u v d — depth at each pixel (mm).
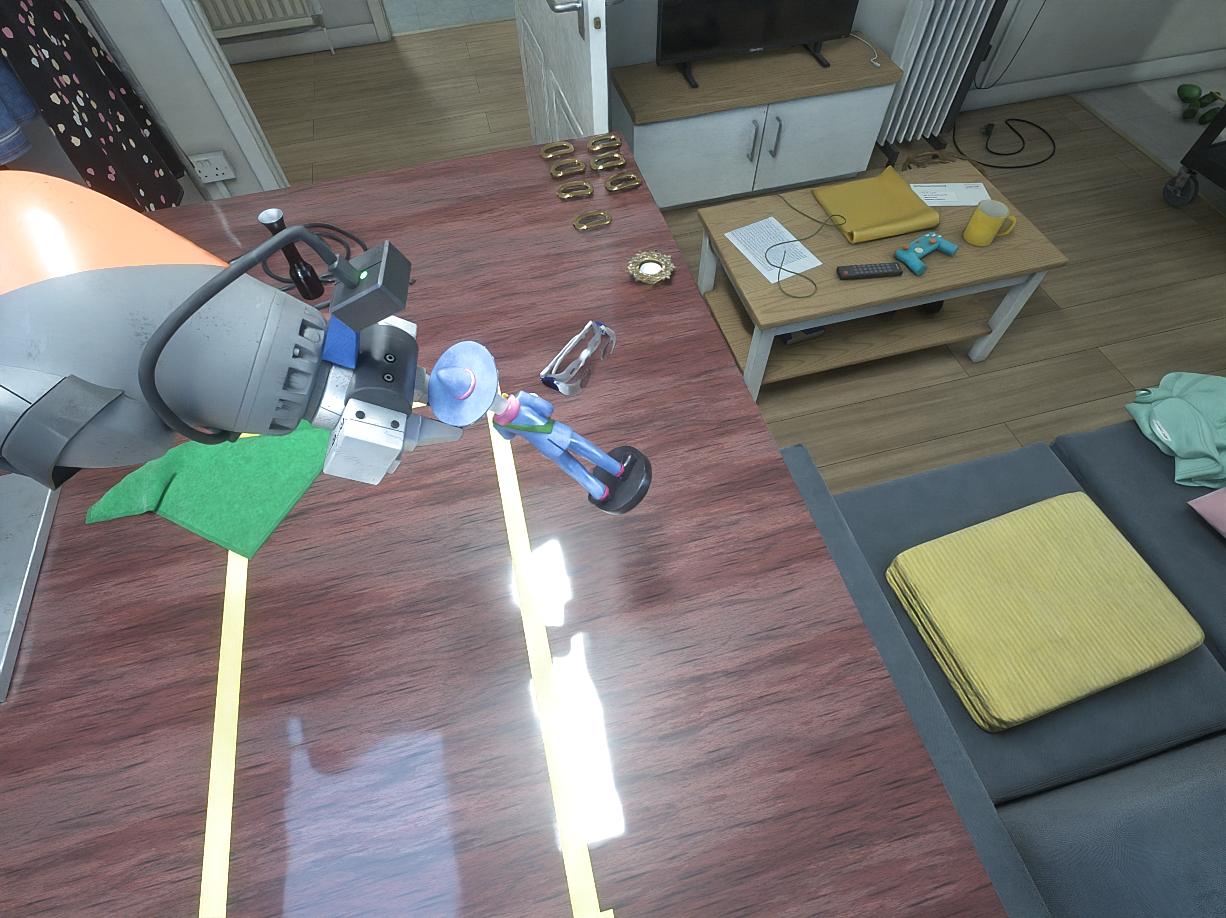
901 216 1764
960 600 1058
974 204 1802
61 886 590
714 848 595
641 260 1034
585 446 556
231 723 668
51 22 1528
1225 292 2170
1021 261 1666
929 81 2378
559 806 618
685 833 603
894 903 568
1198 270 2235
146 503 805
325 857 599
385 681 689
